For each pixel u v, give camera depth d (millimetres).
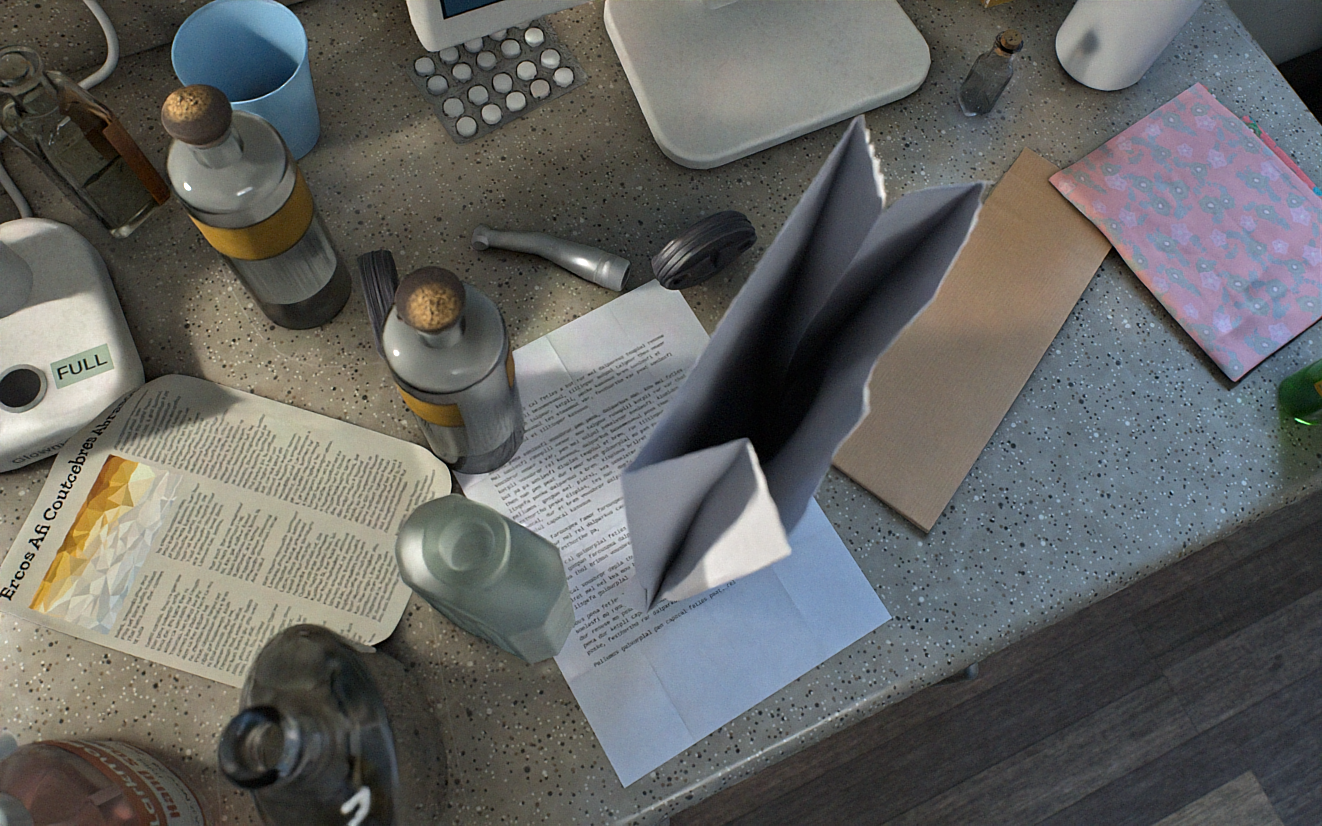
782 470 361
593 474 555
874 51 647
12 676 504
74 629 512
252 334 572
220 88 589
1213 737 1415
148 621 516
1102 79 648
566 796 499
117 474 540
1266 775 1402
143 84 624
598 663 521
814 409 392
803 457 343
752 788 1358
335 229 598
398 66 639
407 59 641
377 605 525
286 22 563
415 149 619
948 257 325
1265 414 591
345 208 603
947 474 564
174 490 539
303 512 539
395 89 633
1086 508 565
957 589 545
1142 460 576
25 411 517
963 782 1376
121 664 508
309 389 563
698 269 570
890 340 312
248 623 518
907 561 549
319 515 539
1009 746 1396
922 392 580
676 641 527
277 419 555
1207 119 657
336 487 545
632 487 286
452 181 613
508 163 619
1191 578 1491
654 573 502
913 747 1388
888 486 559
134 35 616
